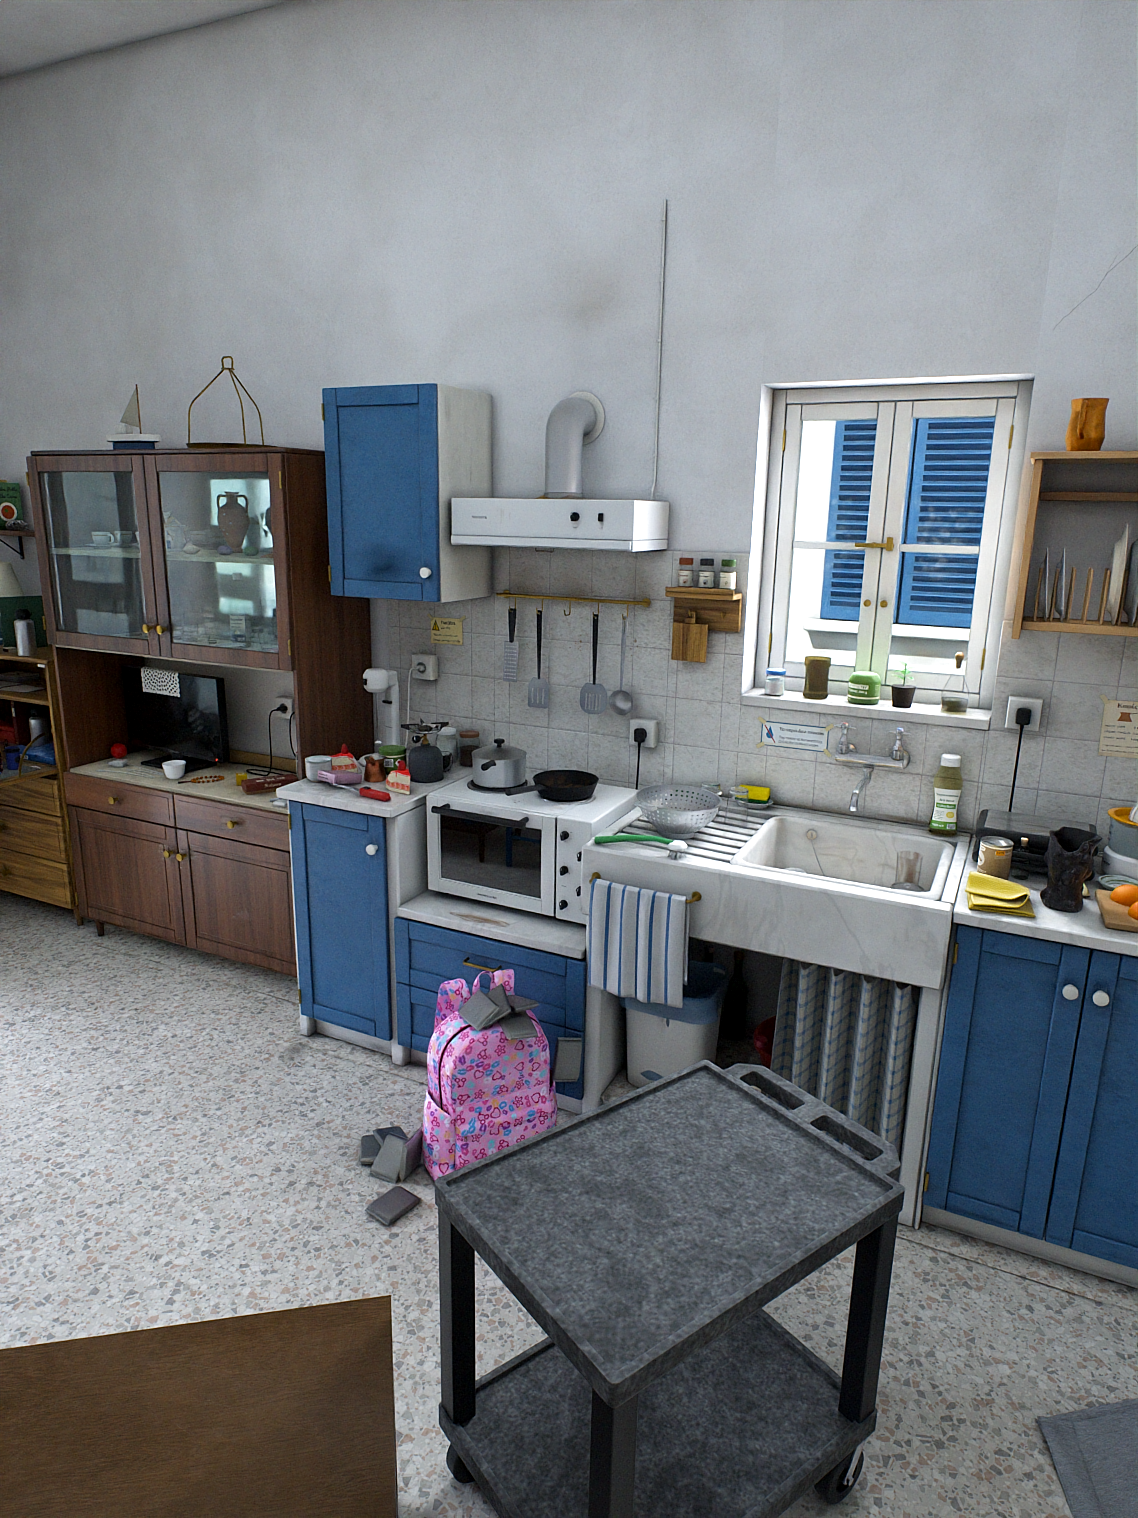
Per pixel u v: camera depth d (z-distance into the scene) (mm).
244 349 3462
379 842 2891
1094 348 2343
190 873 3563
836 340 2594
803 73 2492
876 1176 1650
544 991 2748
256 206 3310
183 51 3305
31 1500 1286
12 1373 1473
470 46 2861
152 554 3297
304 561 3122
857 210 2505
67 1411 1413
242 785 3501
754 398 2720
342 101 3083
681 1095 1882
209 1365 1493
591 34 2702
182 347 3585
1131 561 2225
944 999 2259
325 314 3281
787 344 2651
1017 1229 2282
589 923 2527
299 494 3063
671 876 2453
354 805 2883
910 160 2428
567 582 3089
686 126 2644
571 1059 2682
